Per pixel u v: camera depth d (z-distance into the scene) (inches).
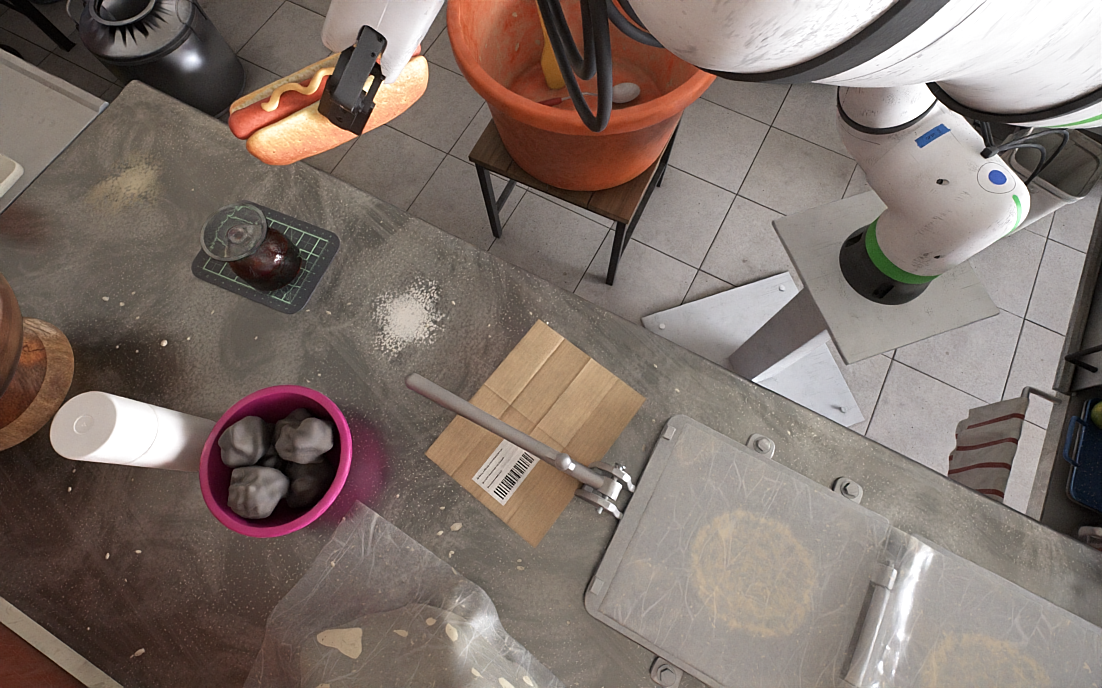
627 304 65.25
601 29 6.35
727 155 71.91
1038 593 22.67
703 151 72.16
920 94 25.52
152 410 21.09
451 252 28.06
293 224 28.69
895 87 24.85
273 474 21.80
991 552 23.21
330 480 23.16
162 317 27.17
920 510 23.79
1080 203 68.91
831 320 34.95
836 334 34.64
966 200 26.97
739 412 25.28
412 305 27.22
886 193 30.21
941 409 60.71
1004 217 26.47
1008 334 63.43
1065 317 64.02
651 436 24.97
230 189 29.55
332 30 11.63
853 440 24.72
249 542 23.71
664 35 5.40
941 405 60.85
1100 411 37.41
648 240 67.99
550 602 22.79
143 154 30.36
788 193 69.92
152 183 29.73
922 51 6.07
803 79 5.97
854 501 23.70
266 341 26.70
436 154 72.53
